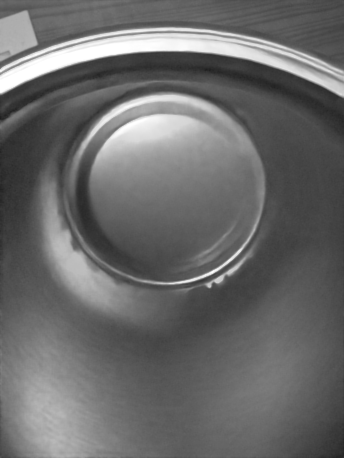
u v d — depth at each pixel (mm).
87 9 464
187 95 197
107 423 166
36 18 466
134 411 173
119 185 201
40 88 106
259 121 193
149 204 202
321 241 183
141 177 201
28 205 192
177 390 181
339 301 167
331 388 154
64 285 197
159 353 193
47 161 194
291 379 167
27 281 186
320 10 456
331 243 177
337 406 148
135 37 103
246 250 205
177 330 199
